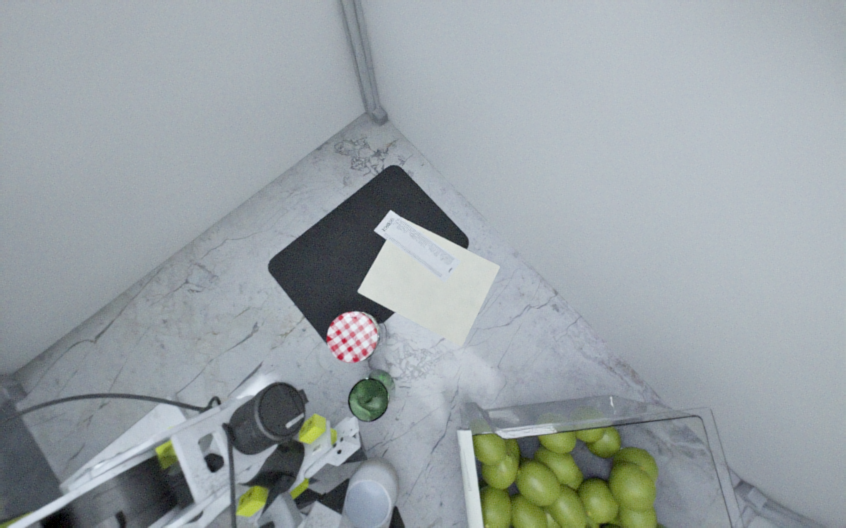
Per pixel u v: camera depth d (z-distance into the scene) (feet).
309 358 2.017
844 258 0.730
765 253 0.864
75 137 1.267
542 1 0.870
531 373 2.008
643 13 0.711
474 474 1.336
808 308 0.874
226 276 2.126
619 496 1.498
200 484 0.833
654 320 1.477
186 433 0.871
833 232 0.713
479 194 2.031
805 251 0.783
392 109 2.193
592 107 0.972
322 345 2.035
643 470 1.522
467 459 1.354
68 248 1.602
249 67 1.535
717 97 0.710
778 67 0.604
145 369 1.995
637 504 1.450
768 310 0.975
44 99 1.119
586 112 1.001
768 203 0.775
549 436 1.584
